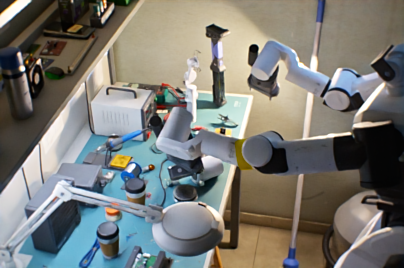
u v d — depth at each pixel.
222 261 2.817
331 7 2.273
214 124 2.255
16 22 1.734
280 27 2.367
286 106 2.577
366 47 2.338
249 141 1.433
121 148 2.125
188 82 2.190
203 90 2.621
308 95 2.330
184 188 1.899
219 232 1.390
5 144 1.320
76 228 1.799
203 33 2.456
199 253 1.352
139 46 2.560
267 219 2.976
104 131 2.176
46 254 1.712
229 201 2.977
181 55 2.541
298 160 1.408
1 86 1.511
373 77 1.754
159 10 2.438
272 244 2.905
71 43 1.733
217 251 2.508
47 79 1.559
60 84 1.537
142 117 2.090
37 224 1.524
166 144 1.538
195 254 1.350
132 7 1.946
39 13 1.872
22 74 1.344
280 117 2.617
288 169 1.426
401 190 1.527
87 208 1.873
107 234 1.627
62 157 2.090
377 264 1.771
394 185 1.334
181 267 1.666
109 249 1.657
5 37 1.682
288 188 2.844
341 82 1.806
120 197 1.914
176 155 1.571
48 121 1.395
